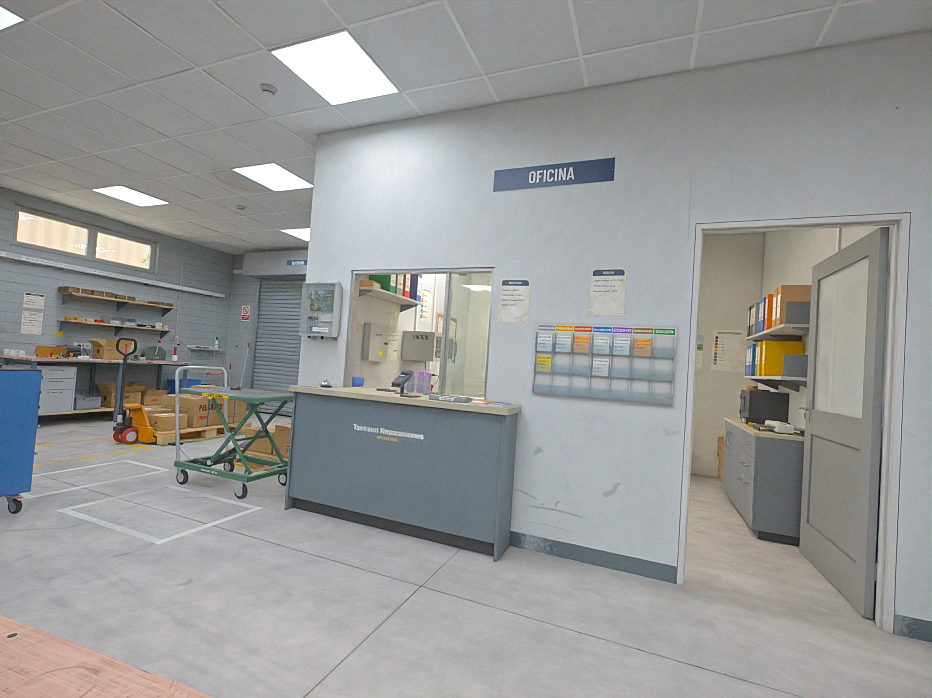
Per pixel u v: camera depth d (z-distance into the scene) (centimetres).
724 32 227.8
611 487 262.1
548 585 235.3
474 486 267.5
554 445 276.1
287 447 417.4
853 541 239.5
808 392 306.3
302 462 318.2
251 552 250.0
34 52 281.8
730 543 314.3
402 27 239.4
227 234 704.2
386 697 150.0
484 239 301.3
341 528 293.4
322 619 191.5
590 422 268.6
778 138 239.0
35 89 324.4
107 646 165.6
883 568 215.5
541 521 276.7
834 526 261.4
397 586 223.6
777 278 461.1
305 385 334.0
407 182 327.0
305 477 316.5
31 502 301.9
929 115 215.5
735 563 280.3
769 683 170.1
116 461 417.8
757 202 241.2
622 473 260.2
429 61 265.1
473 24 233.7
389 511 288.9
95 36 263.0
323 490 309.9
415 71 275.1
